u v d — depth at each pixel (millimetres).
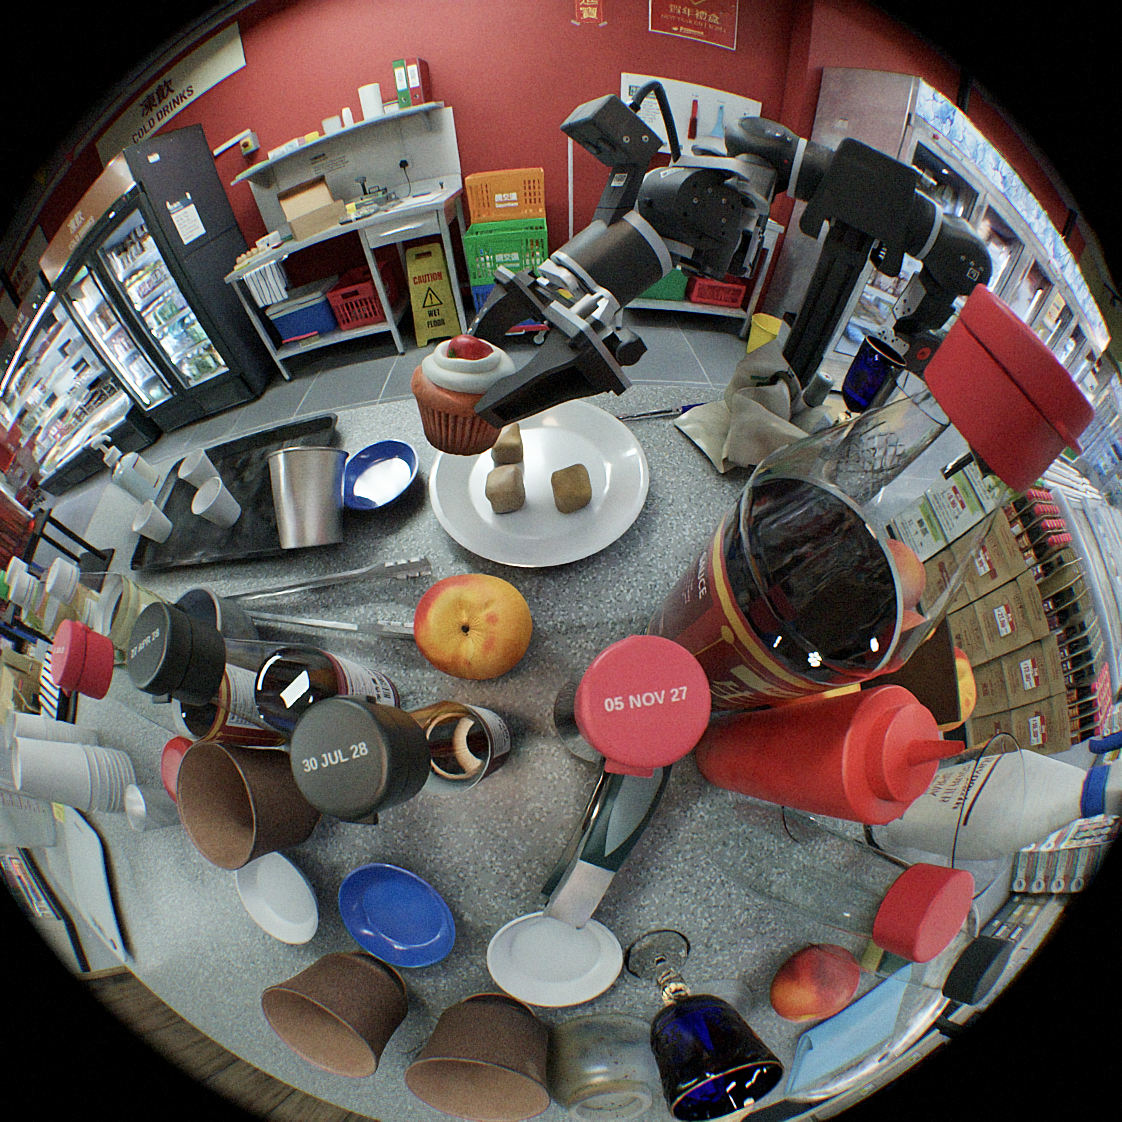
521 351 1907
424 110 925
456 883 182
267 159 922
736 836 189
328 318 1747
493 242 1322
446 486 315
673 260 181
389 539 314
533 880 184
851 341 1591
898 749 73
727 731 188
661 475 338
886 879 139
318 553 310
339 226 1184
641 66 737
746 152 234
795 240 1369
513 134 1172
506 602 216
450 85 839
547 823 205
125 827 146
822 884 155
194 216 844
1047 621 387
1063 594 339
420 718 169
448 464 327
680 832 196
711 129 1027
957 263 161
